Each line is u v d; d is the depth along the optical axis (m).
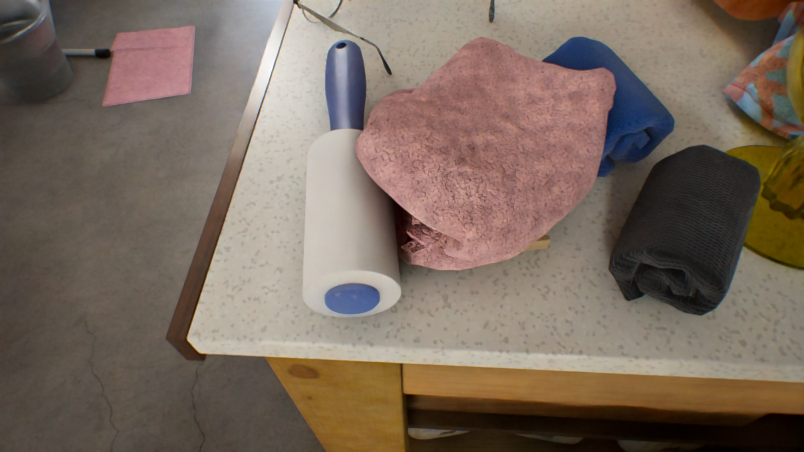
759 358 0.263
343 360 0.320
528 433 0.581
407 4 0.474
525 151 0.277
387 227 0.273
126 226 1.433
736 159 0.276
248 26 2.009
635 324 0.277
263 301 0.293
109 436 1.094
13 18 1.763
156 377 1.168
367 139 0.257
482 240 0.255
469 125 0.283
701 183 0.265
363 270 0.245
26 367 1.194
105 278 1.333
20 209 1.484
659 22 0.443
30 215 1.470
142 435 1.093
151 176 1.545
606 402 0.355
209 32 1.993
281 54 0.435
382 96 0.397
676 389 0.325
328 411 0.418
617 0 0.466
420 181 0.255
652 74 0.402
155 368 1.181
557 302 0.286
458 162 0.261
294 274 0.303
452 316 0.284
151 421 1.110
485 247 0.259
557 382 0.328
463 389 0.351
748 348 0.267
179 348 0.293
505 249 0.265
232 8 2.091
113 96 1.775
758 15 0.409
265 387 1.146
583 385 0.329
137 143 1.633
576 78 0.303
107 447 1.080
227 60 1.880
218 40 1.959
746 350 0.266
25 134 1.677
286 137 0.374
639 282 0.267
